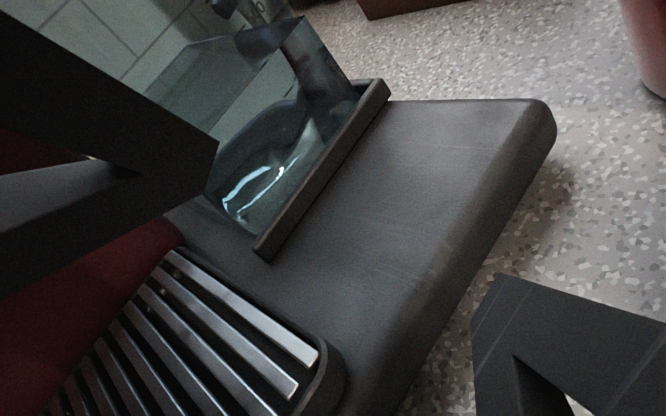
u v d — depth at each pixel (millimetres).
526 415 53
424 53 309
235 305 183
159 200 74
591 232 168
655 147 173
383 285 168
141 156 65
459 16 311
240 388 154
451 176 181
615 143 184
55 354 231
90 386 210
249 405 147
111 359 213
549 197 186
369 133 234
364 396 149
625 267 154
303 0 534
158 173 71
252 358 159
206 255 256
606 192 173
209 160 82
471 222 166
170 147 70
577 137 196
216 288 198
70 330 233
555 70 227
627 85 197
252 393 150
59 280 226
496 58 260
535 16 262
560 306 54
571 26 240
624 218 164
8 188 57
